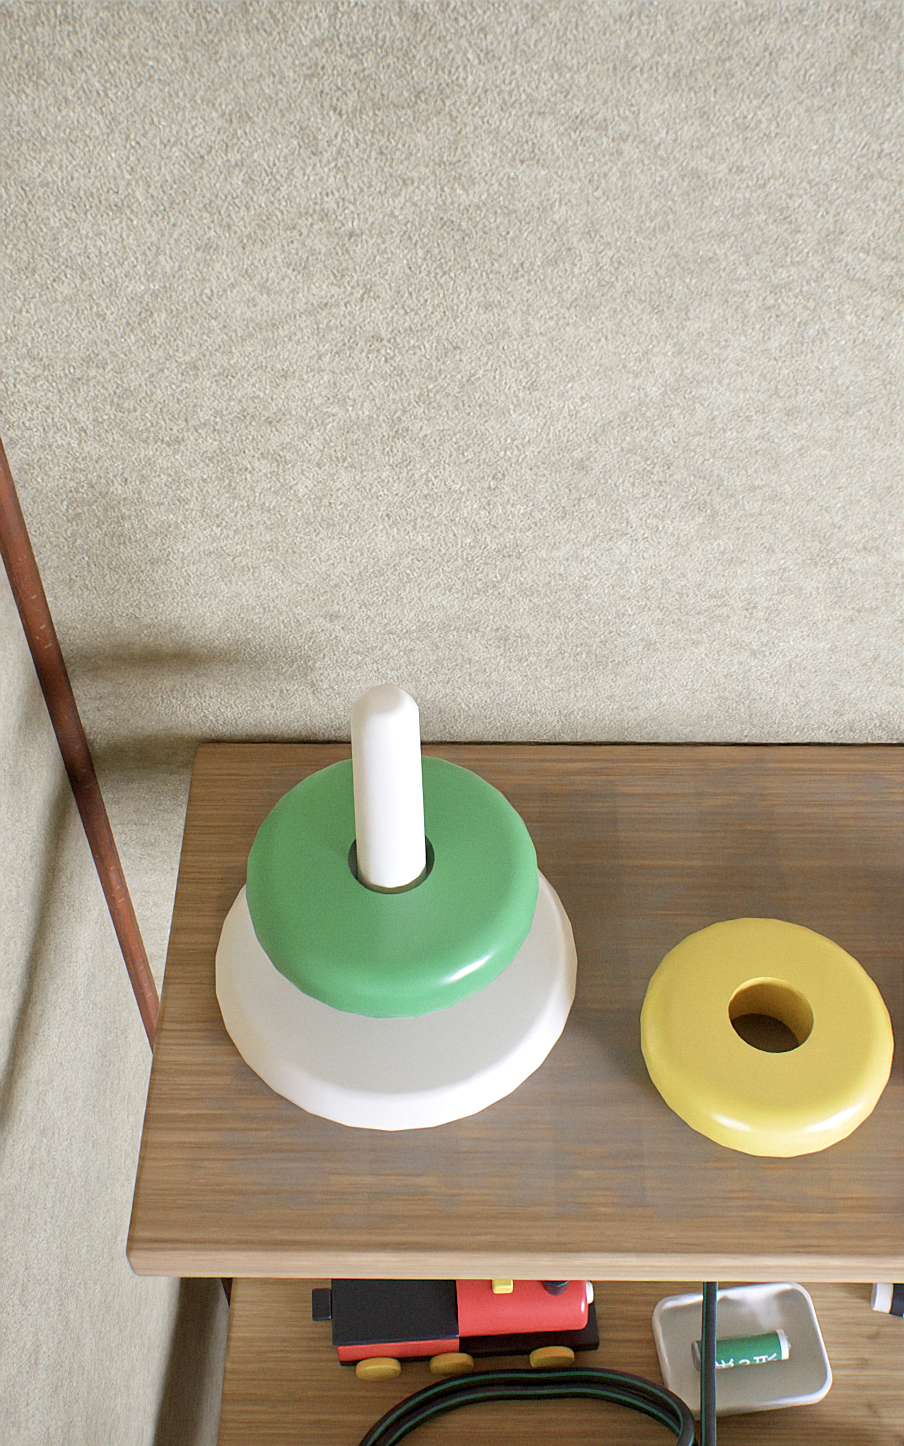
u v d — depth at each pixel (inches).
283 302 17.63
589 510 20.01
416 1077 19.37
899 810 22.71
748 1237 18.73
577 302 17.60
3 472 19.34
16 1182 21.15
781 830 22.49
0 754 20.31
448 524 20.22
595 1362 32.34
